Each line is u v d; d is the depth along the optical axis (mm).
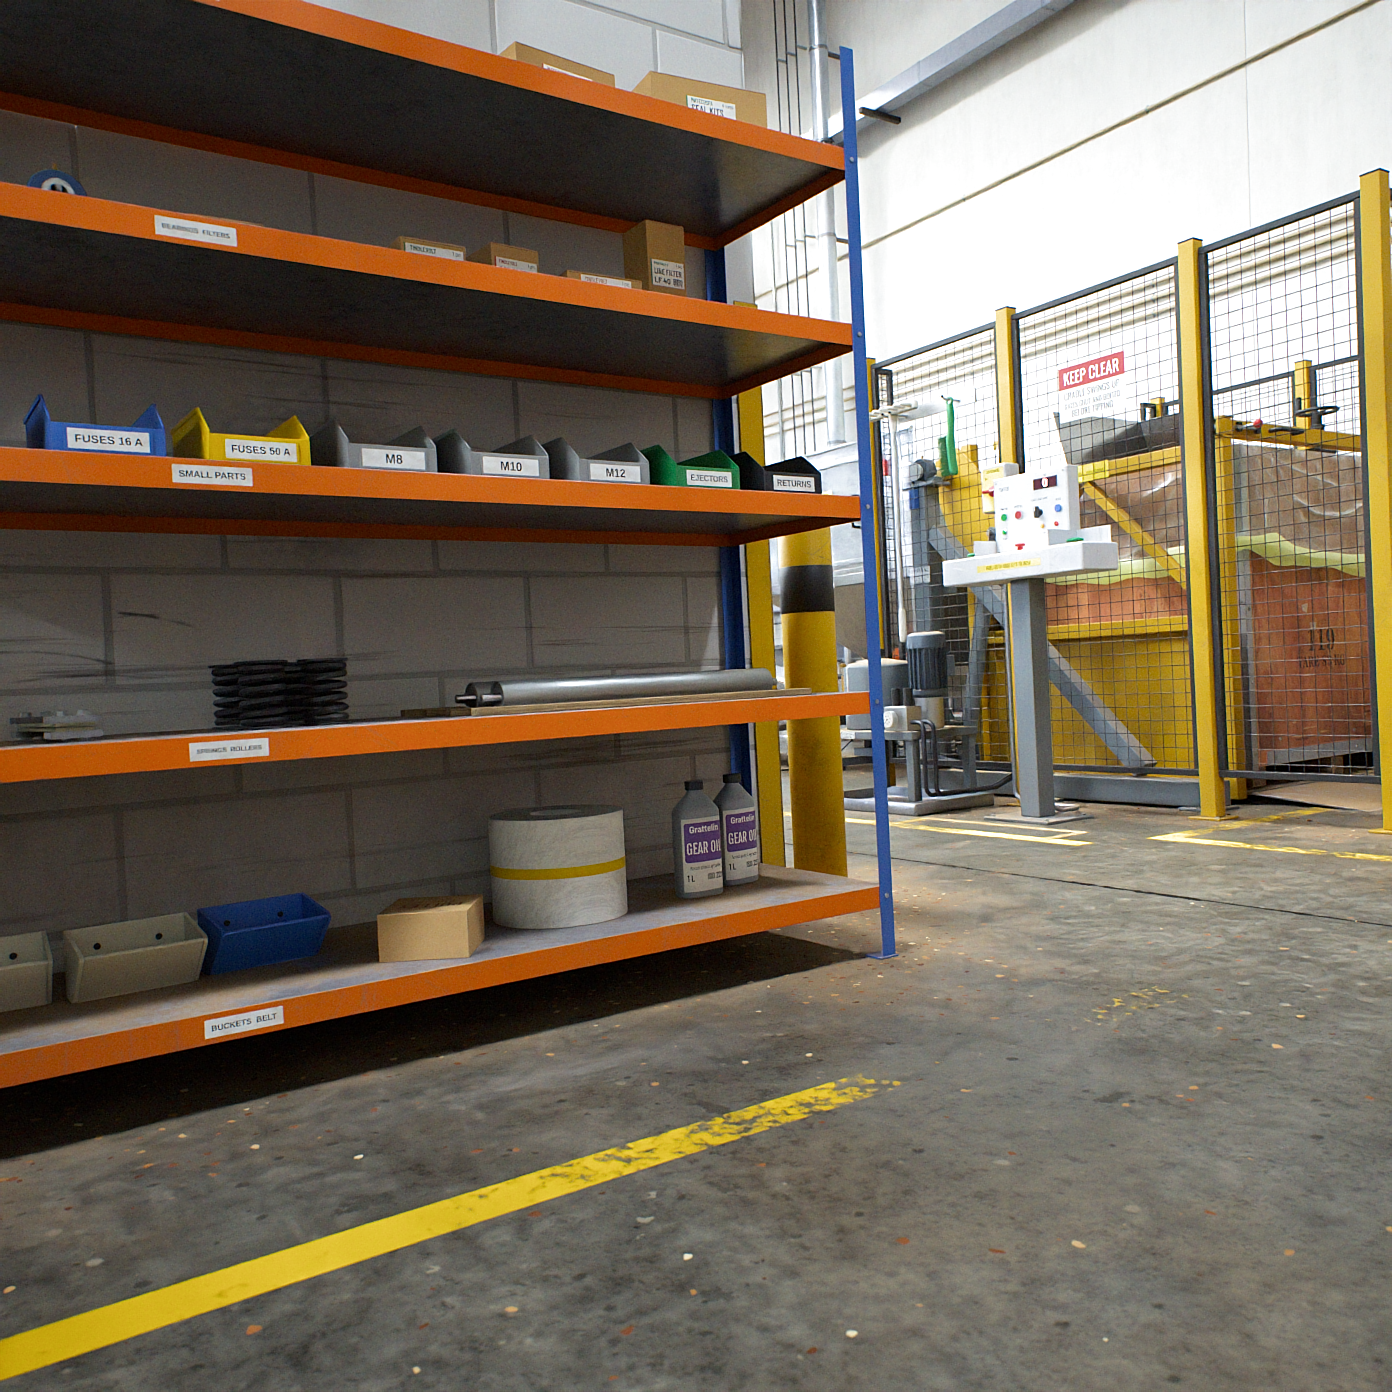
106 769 1703
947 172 10004
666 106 2245
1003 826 4432
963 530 5750
